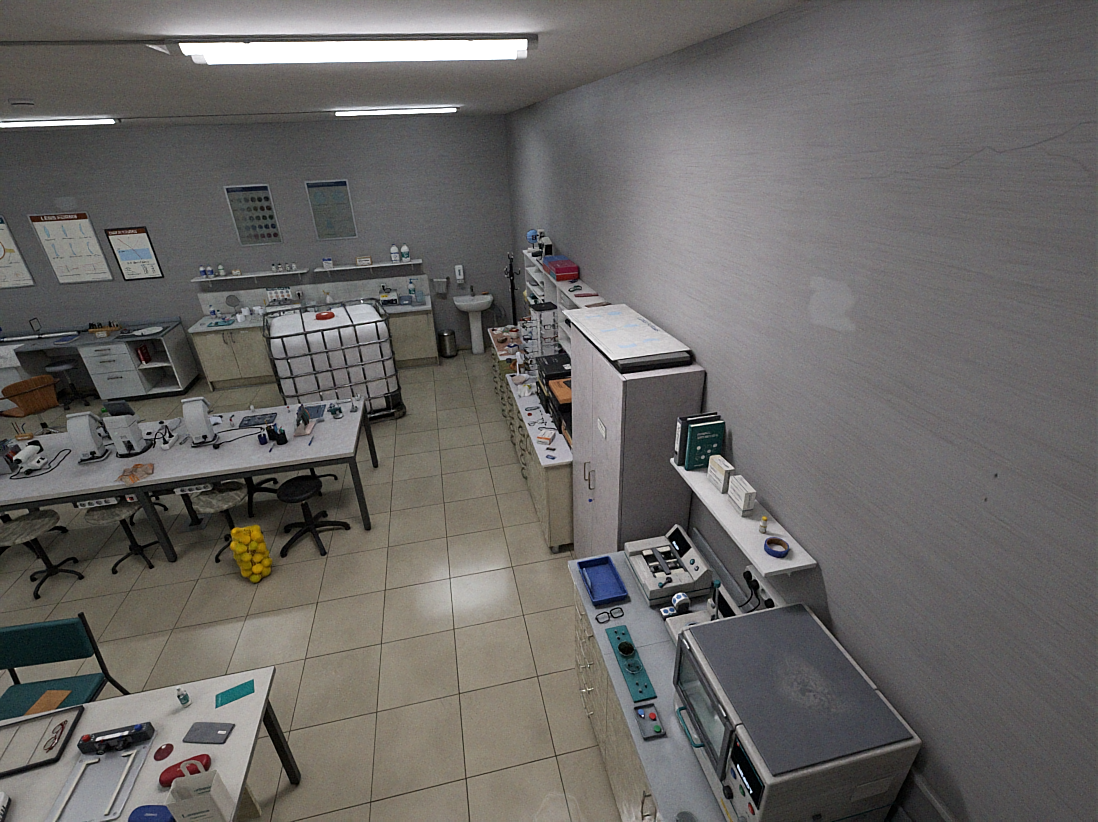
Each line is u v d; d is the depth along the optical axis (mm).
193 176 6361
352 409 4572
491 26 1673
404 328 7124
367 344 5576
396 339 7166
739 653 1649
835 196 1533
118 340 6383
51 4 1236
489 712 2888
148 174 6259
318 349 5414
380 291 7092
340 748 2746
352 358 5600
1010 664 1204
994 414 1166
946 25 1159
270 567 3968
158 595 3759
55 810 1847
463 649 3255
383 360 5719
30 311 6617
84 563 4090
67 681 2607
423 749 2725
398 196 6927
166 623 3530
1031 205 1042
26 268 6401
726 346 2226
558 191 4616
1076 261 982
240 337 6730
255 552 3753
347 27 1600
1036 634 1139
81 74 2241
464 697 2972
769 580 2136
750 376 2080
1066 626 1079
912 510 1412
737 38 1884
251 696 2216
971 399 1213
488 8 1449
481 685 3034
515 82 3252
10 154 5912
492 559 3950
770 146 1785
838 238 1543
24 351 6471
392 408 6008
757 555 1852
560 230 4725
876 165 1382
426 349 7316
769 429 2001
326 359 5488
